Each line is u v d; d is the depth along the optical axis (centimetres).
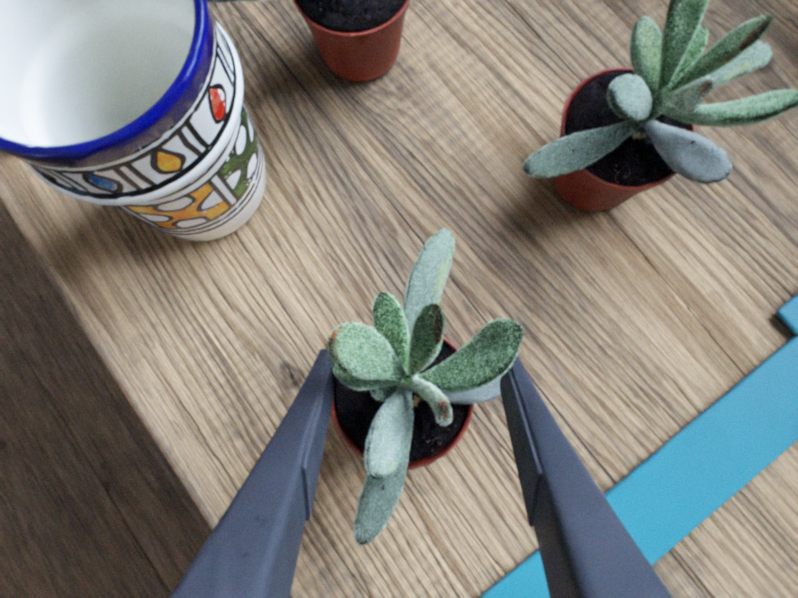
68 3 19.3
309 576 23.9
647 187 21.9
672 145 21.3
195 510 108.7
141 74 23.3
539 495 13.1
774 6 28.7
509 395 16.6
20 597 106.3
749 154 27.2
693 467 24.0
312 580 23.9
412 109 28.0
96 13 20.1
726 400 24.5
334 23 23.5
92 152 15.4
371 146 27.7
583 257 26.4
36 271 118.7
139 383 25.7
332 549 24.1
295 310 26.2
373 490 18.5
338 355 14.3
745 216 26.6
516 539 24.0
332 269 26.5
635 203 26.8
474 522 24.2
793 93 18.0
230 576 10.2
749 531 23.9
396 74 28.4
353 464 24.8
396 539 24.1
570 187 24.9
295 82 28.4
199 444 25.1
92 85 22.1
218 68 17.6
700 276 26.1
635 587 10.1
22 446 111.7
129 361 25.9
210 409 25.4
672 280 26.1
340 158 27.6
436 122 27.8
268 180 27.4
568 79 28.1
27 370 114.7
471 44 28.6
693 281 26.0
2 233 120.5
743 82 27.9
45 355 115.2
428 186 27.2
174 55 22.5
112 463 110.7
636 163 22.3
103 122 23.5
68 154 15.3
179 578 106.4
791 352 24.9
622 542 11.0
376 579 23.8
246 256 26.7
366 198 27.1
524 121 27.7
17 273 118.7
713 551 23.8
